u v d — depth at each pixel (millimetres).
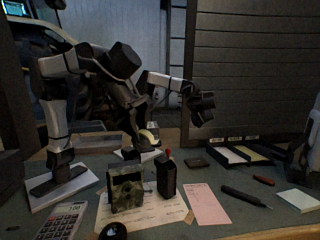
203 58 865
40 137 3129
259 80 973
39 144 984
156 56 7533
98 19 6681
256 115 1039
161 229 456
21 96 851
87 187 628
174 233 445
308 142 637
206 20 816
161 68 7731
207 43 848
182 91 652
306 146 687
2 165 551
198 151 966
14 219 503
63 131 578
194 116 714
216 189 625
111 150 957
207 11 806
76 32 6646
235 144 983
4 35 782
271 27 898
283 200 570
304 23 932
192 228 460
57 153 572
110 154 922
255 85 977
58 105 545
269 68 965
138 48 7278
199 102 629
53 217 479
